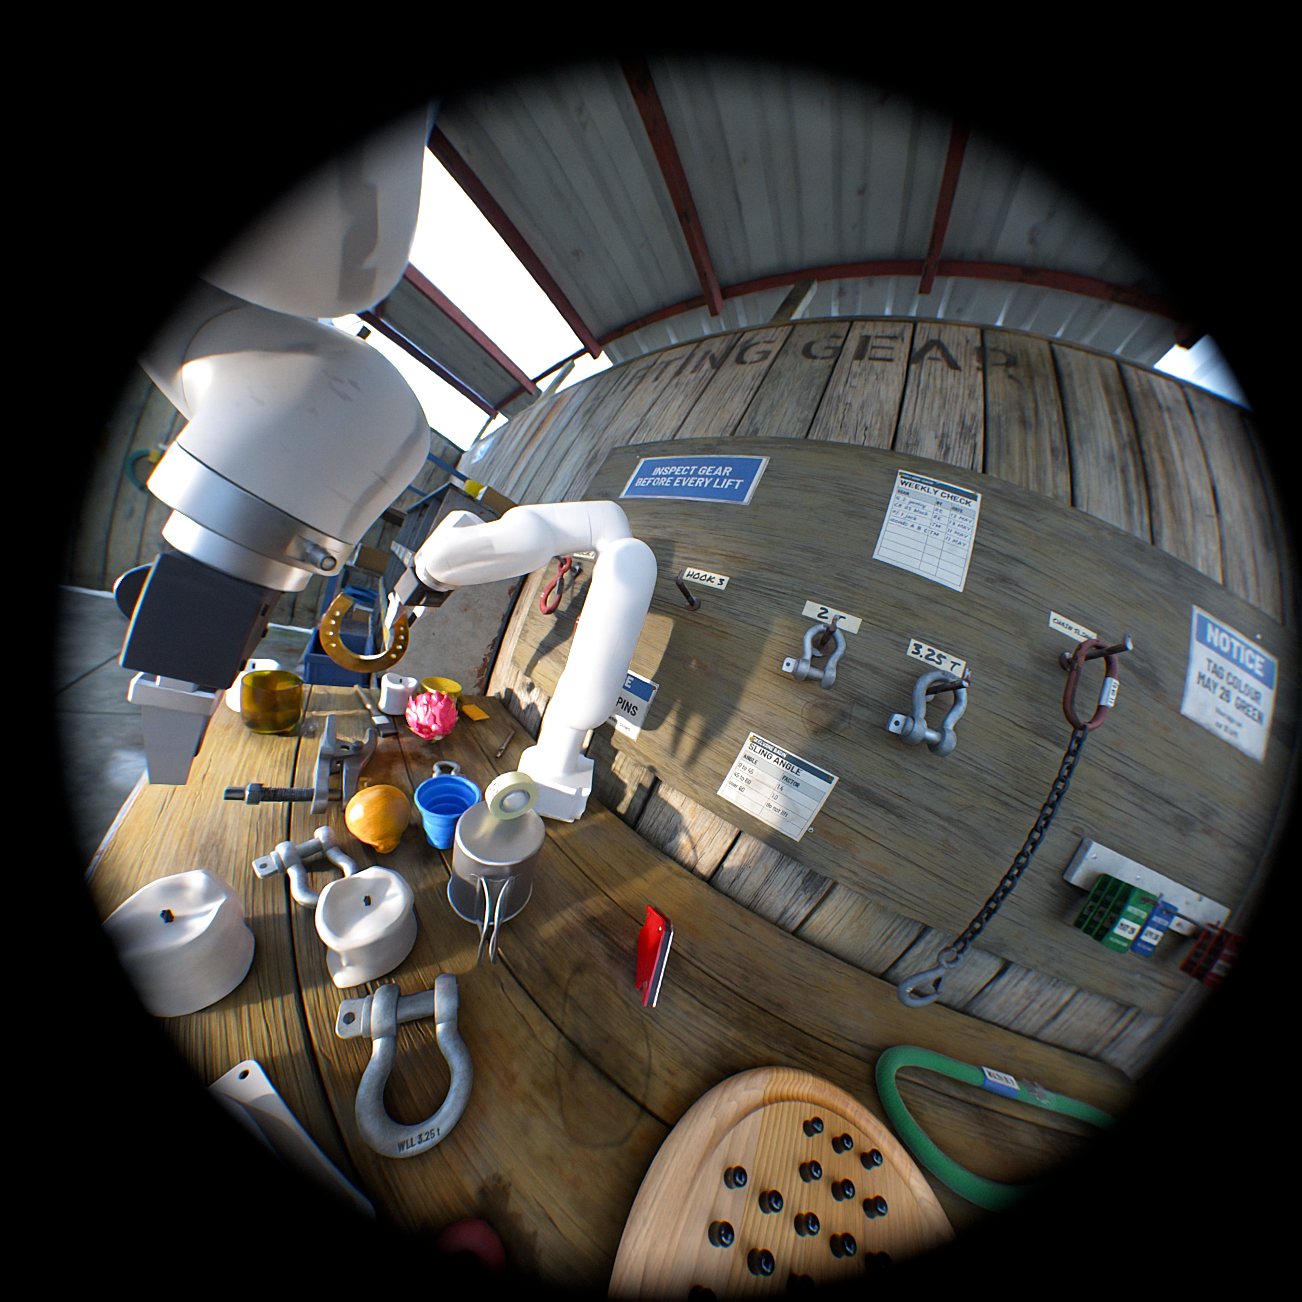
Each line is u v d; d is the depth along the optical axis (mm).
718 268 554
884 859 260
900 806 264
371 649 615
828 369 391
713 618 409
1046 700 190
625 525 343
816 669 295
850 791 295
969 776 229
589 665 276
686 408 553
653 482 508
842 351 377
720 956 238
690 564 440
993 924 171
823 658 333
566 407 894
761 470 402
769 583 377
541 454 879
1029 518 205
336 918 76
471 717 512
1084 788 148
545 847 308
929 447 299
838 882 279
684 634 428
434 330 900
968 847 213
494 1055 80
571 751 392
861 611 316
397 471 71
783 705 349
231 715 128
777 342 459
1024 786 192
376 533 1546
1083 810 144
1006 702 218
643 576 280
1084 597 166
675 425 558
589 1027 125
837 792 302
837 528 339
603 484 584
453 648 599
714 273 562
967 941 157
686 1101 85
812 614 345
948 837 228
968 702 242
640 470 533
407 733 348
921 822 248
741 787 357
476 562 239
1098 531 149
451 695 456
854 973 235
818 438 393
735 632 391
